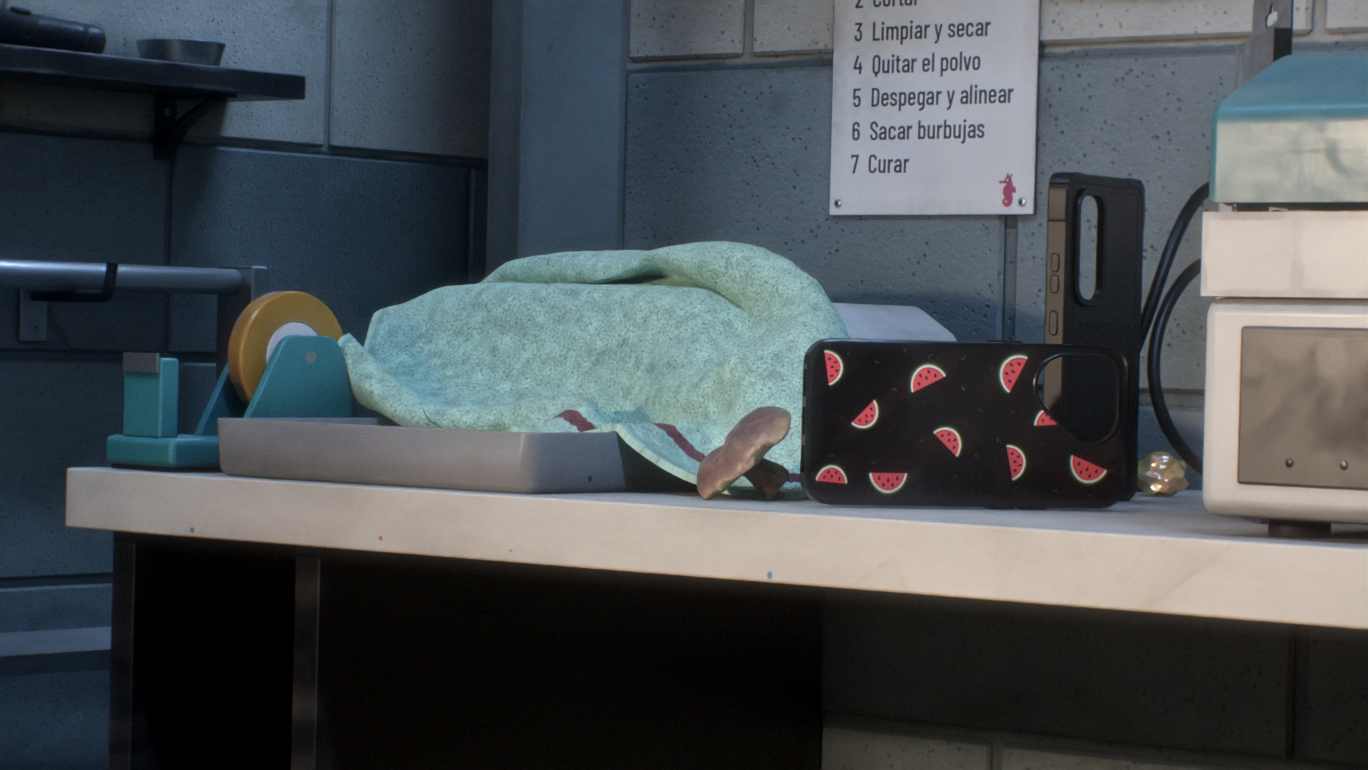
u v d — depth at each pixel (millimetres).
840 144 2160
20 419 3124
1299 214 1461
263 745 2001
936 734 2121
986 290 2096
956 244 2109
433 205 3522
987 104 2092
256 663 1995
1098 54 2052
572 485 1741
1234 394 1480
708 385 1834
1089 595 1497
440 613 1905
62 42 3066
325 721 1840
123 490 1879
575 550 1678
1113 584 1489
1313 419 1455
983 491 1680
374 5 3450
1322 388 1452
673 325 1915
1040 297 2072
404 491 1749
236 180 3315
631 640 2028
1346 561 1420
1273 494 1468
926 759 2121
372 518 1763
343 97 3421
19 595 3128
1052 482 1689
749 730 2114
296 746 1843
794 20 2188
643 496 1730
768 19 2200
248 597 1989
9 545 3118
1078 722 2052
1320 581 1428
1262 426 1470
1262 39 1631
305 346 1942
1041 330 2072
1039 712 2069
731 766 2101
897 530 1560
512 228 3358
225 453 1844
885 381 1668
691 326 1907
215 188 3295
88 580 3194
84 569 3185
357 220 3440
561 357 1968
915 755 2126
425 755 1899
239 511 1823
